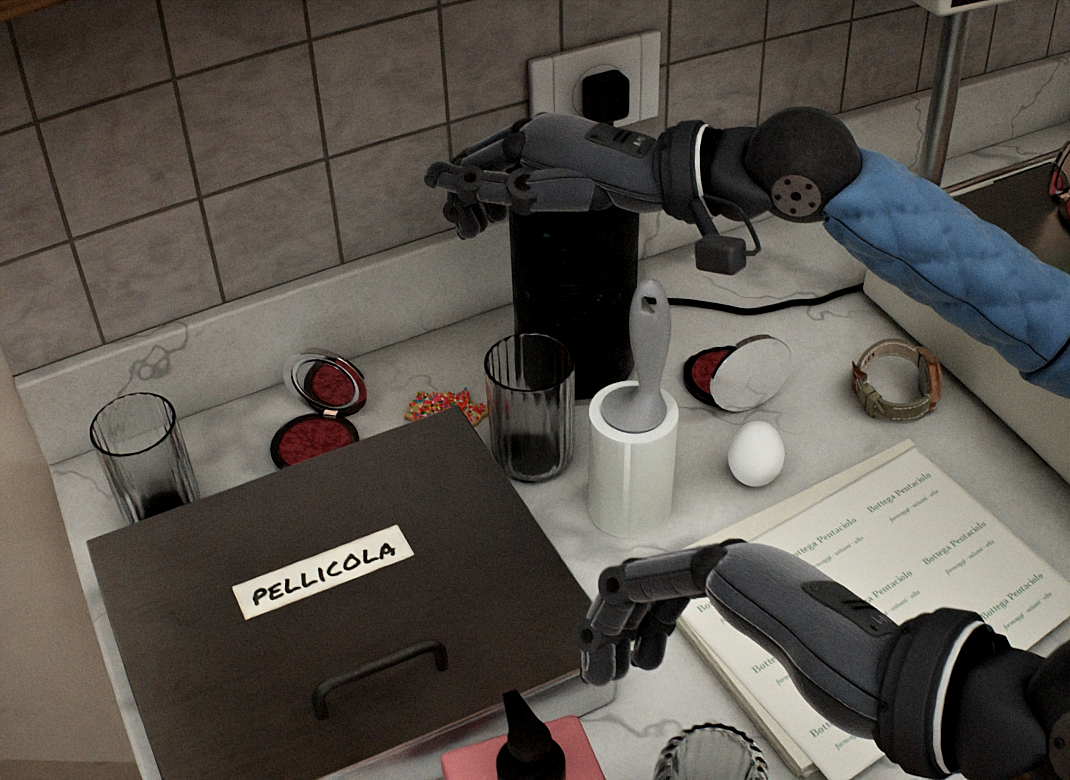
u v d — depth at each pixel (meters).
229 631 0.755
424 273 1.016
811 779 0.728
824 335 1.041
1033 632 0.780
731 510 0.898
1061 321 0.709
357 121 0.911
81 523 0.907
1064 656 0.382
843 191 0.697
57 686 1.145
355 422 0.981
